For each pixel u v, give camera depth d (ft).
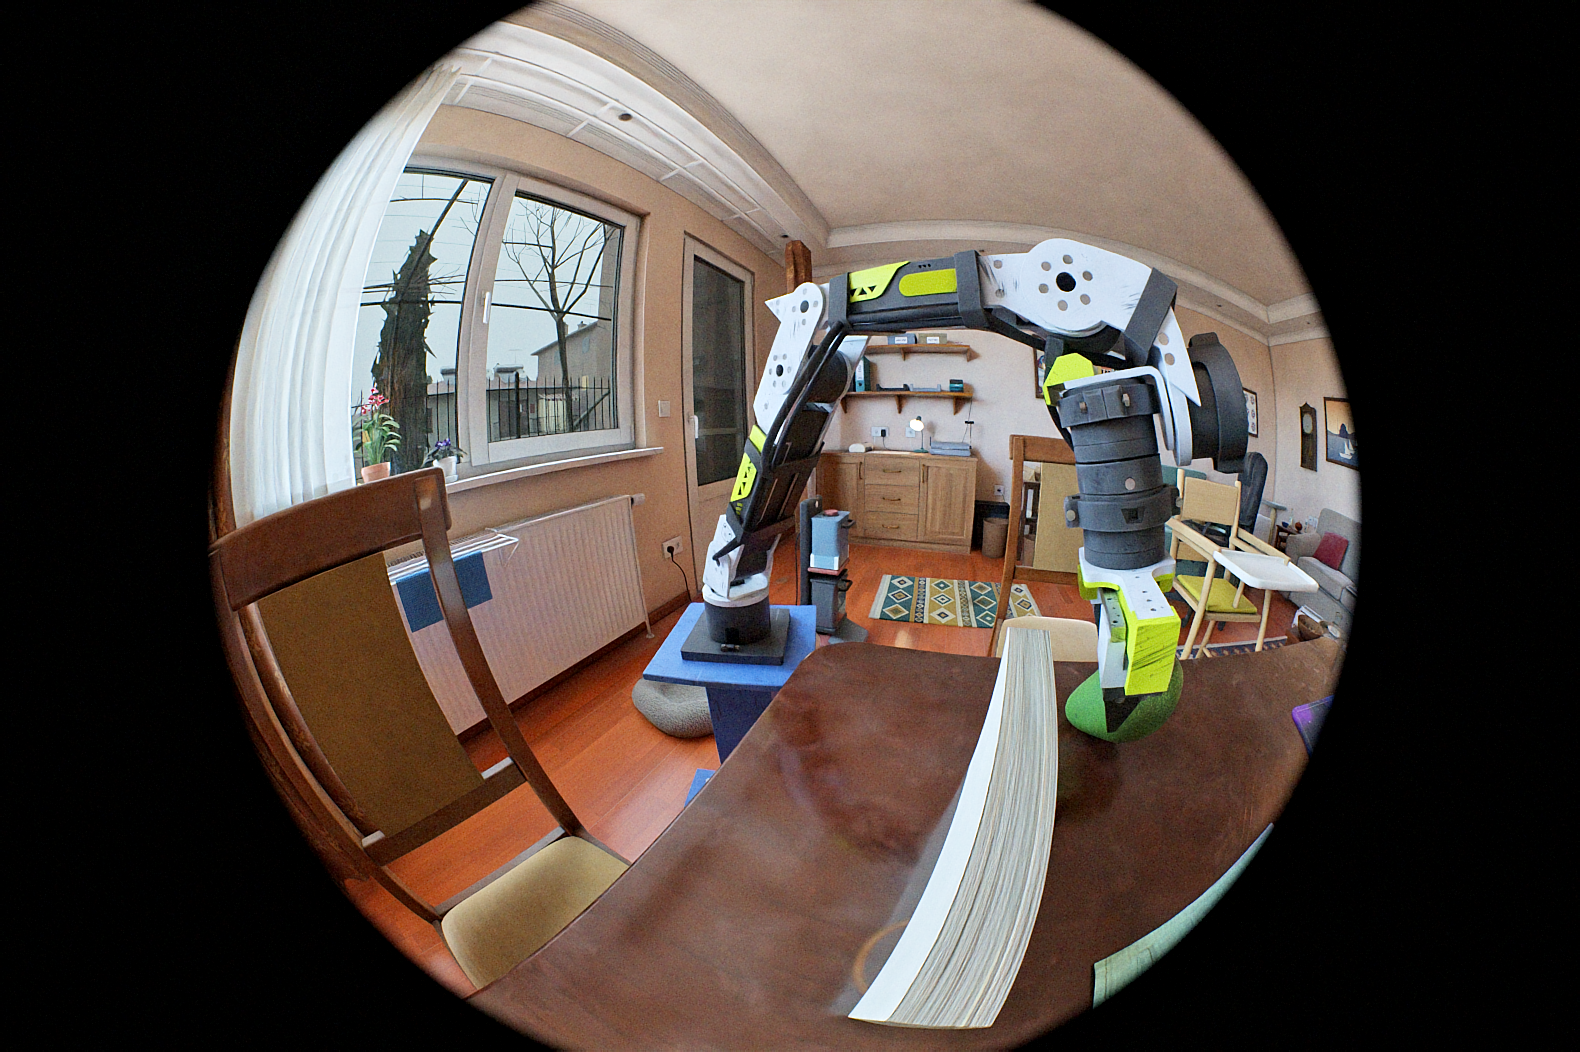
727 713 1.751
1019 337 0.540
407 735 0.649
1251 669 0.397
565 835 1.143
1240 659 0.475
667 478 6.365
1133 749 0.462
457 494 2.990
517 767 1.059
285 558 0.314
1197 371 0.272
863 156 4.778
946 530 9.227
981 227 6.678
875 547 10.031
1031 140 2.876
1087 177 3.133
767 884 0.390
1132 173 2.149
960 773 0.586
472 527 3.199
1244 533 1.733
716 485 7.843
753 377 8.942
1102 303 0.363
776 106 3.332
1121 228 4.198
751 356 8.645
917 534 9.639
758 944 0.272
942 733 0.713
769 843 0.476
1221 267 2.526
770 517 1.435
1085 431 0.481
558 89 1.582
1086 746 0.540
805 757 0.690
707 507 7.720
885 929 0.283
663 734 3.629
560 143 2.599
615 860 1.037
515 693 3.294
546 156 2.545
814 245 8.545
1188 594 2.085
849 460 9.891
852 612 6.513
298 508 0.380
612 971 0.173
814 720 0.806
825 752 0.701
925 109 2.997
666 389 6.074
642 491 5.829
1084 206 4.175
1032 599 6.225
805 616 2.013
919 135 3.792
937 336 8.758
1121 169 2.259
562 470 4.368
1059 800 0.435
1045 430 8.760
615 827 2.294
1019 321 0.634
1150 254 4.408
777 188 5.756
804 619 1.980
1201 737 0.354
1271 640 1.964
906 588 7.327
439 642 2.468
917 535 9.582
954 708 0.789
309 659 0.344
